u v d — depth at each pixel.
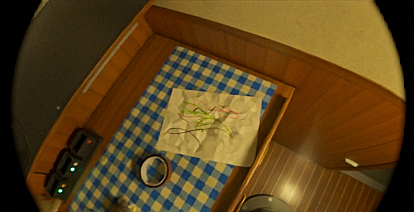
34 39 0.263
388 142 0.457
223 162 0.477
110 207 0.491
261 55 0.472
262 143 0.476
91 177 0.536
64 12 0.292
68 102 0.385
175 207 0.460
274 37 0.387
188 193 0.467
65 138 0.561
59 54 0.322
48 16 0.268
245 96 0.530
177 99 0.572
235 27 0.428
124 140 0.559
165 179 0.467
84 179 0.539
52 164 0.547
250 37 0.427
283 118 0.786
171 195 0.473
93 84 0.576
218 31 0.475
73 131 0.580
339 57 0.328
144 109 0.584
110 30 0.400
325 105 0.507
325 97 0.473
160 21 0.599
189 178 0.480
